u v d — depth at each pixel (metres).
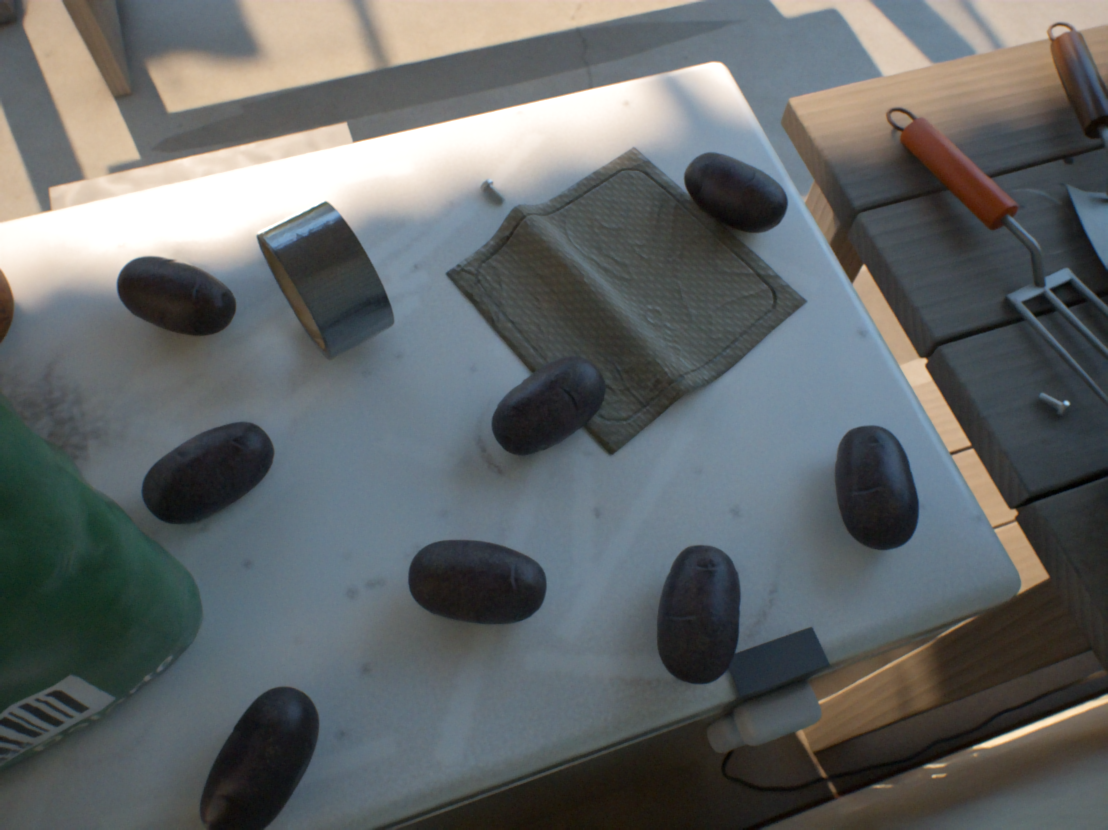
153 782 0.506
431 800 0.511
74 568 0.394
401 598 0.558
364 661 0.540
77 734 0.516
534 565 0.533
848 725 1.170
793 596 0.567
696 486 0.598
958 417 0.689
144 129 1.826
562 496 0.591
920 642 0.652
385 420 0.612
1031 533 0.644
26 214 1.722
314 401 0.616
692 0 2.052
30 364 0.621
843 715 1.177
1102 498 0.637
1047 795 0.538
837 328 0.657
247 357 0.630
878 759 1.333
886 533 0.548
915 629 0.566
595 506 0.589
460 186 0.704
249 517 0.578
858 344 0.652
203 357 0.629
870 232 0.736
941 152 0.740
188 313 0.601
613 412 0.618
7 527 0.341
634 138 0.733
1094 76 0.779
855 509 0.558
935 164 0.744
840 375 0.640
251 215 0.685
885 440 0.570
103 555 0.408
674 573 0.535
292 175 0.703
